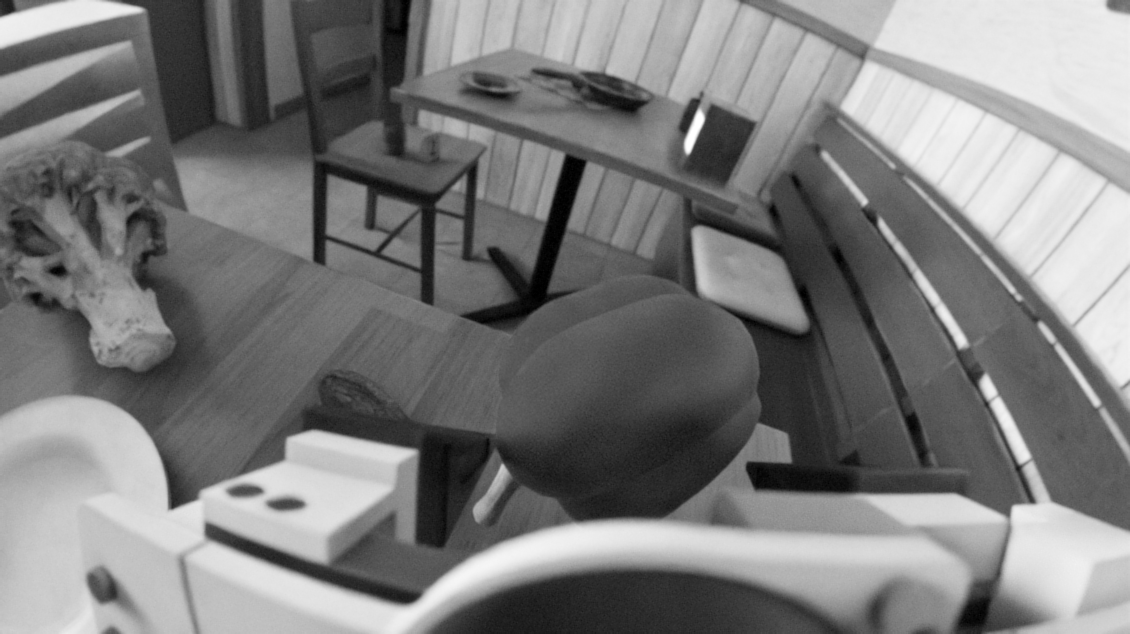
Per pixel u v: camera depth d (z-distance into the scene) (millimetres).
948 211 654
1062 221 447
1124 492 256
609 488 108
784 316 995
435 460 81
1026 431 406
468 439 101
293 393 273
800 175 1371
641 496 111
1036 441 387
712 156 727
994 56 622
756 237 1326
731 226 1329
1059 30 450
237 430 242
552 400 100
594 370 103
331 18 938
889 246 898
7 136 498
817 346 1015
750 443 345
